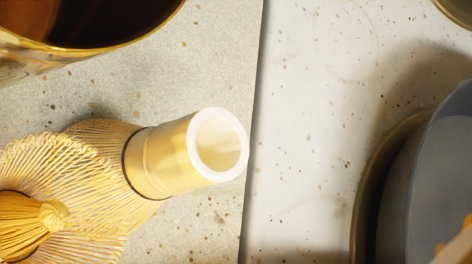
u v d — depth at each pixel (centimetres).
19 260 30.2
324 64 49.6
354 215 48.6
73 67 38.7
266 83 46.5
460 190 53.1
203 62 43.7
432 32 57.4
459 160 53.6
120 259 38.4
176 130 29.7
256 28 46.6
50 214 25.7
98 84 39.4
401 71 54.2
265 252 44.1
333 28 50.7
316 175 47.5
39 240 27.4
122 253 38.6
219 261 42.0
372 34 53.0
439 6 58.2
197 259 41.2
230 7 45.7
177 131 29.6
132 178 32.5
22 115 36.6
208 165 32.0
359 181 49.7
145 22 23.0
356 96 50.9
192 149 28.9
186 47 43.2
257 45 46.4
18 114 36.4
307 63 48.7
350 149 49.7
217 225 42.4
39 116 37.1
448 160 52.8
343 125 49.7
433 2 58.0
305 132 47.5
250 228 44.0
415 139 46.5
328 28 50.4
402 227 43.1
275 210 45.0
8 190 30.3
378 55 53.0
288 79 47.5
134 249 39.0
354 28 52.0
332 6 51.1
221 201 42.8
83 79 38.9
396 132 52.2
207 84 43.6
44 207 25.8
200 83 43.4
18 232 27.2
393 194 45.8
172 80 42.2
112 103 39.7
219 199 42.8
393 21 54.7
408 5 56.2
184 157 29.1
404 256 42.4
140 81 41.0
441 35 58.0
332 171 48.4
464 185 53.5
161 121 41.4
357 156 50.0
